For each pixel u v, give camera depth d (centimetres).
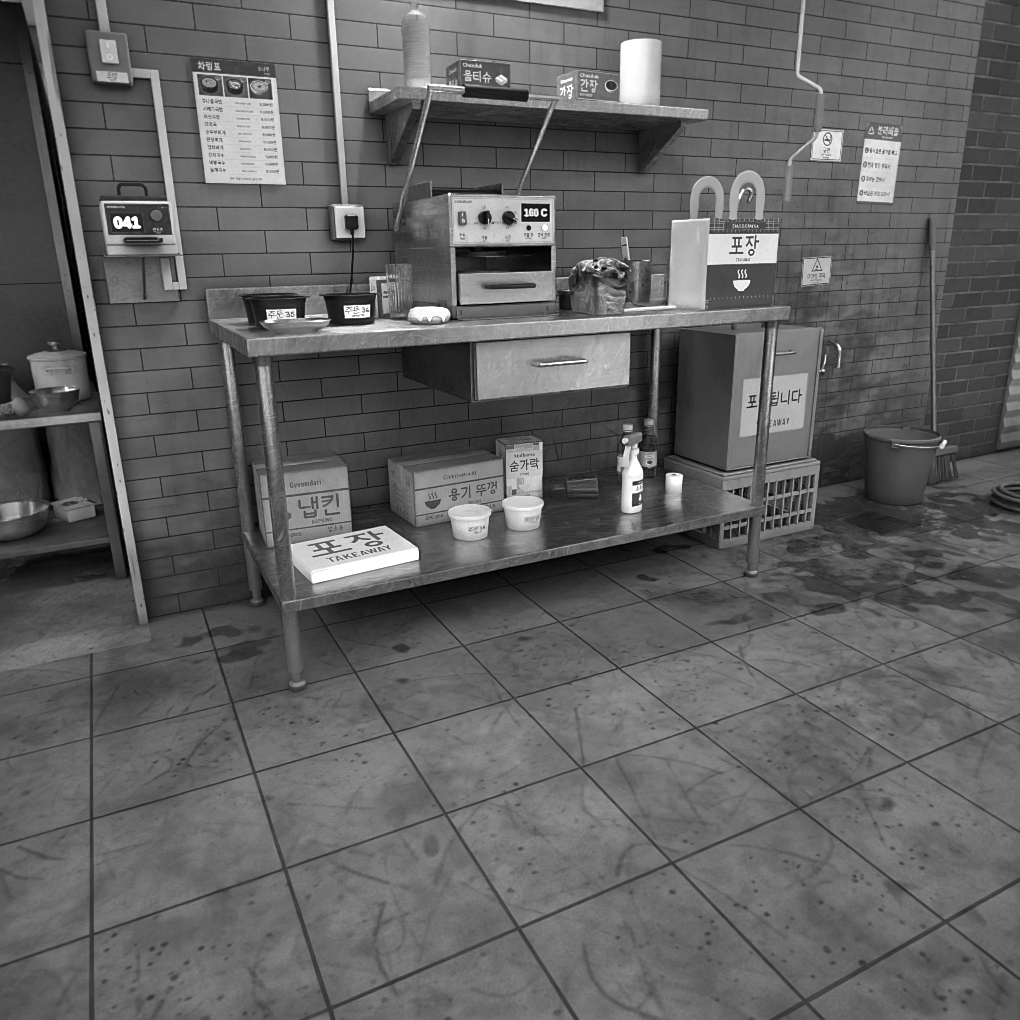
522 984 114.8
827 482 350.6
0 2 296.5
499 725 177.6
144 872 136.9
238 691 193.3
